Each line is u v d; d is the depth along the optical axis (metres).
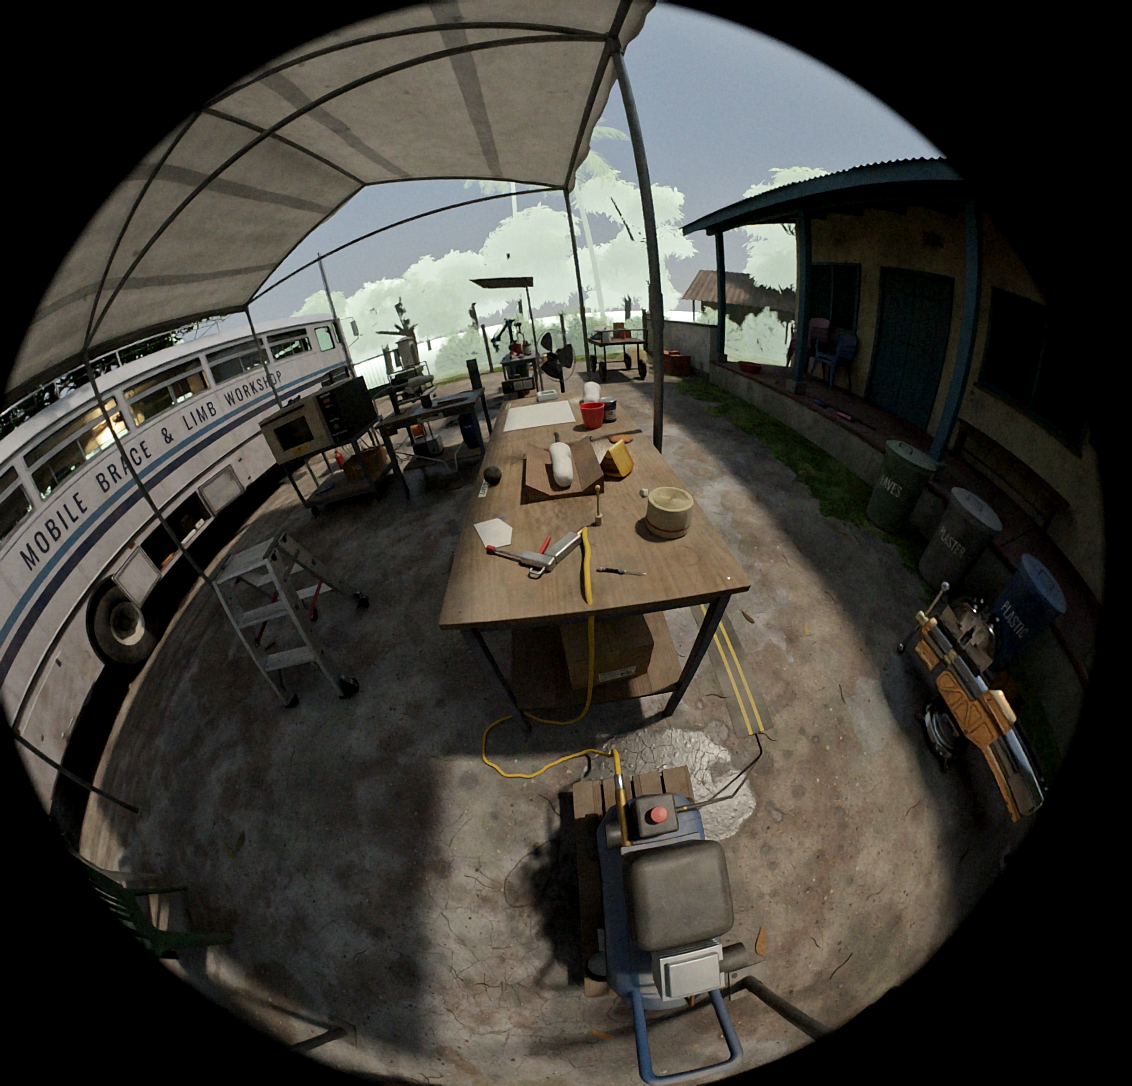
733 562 0.635
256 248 1.185
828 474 2.246
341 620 1.748
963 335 0.607
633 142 0.472
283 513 3.238
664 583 0.625
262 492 4.216
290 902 0.519
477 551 0.786
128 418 1.300
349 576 2.068
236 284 1.439
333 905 0.565
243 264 1.256
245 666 1.504
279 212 1.010
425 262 15.944
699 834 0.444
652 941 0.228
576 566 0.699
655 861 0.338
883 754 0.683
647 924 0.254
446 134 0.771
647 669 0.986
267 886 0.542
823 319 3.145
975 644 0.480
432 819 0.901
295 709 1.278
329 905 0.561
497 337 4.753
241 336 2.731
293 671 1.469
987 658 0.406
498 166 1.242
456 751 1.119
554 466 0.930
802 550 1.636
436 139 0.825
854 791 0.641
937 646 0.691
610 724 1.138
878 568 1.382
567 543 0.722
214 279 1.106
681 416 3.532
